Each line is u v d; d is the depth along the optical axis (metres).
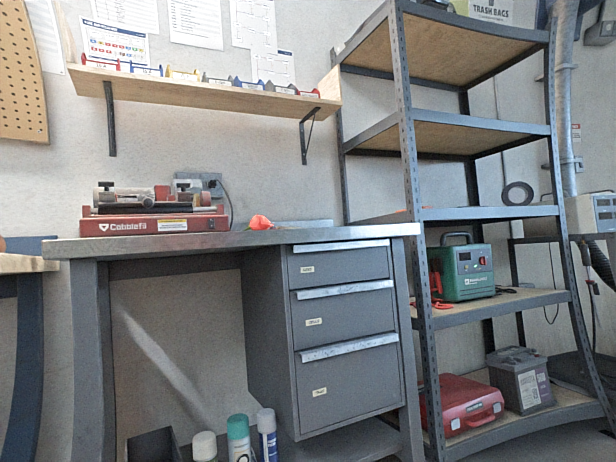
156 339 1.293
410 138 1.279
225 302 1.411
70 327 1.182
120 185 1.282
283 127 1.586
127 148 1.302
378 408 1.073
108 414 1.126
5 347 1.115
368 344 1.044
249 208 1.486
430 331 1.246
